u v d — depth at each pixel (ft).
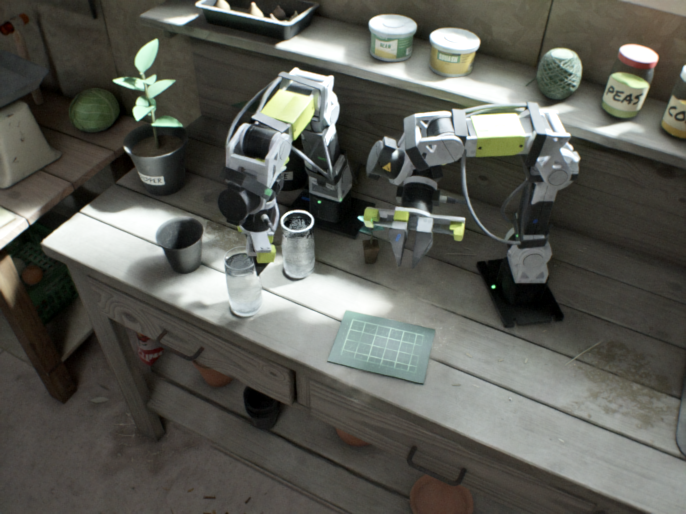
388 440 3.884
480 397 3.535
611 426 3.392
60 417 6.616
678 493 3.090
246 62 5.040
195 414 5.865
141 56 4.264
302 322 3.930
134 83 4.326
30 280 7.067
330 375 3.645
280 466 5.491
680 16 3.349
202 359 4.429
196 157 5.223
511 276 3.930
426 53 4.064
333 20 4.439
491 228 4.595
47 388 6.655
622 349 3.783
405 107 4.587
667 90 3.657
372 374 3.648
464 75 3.835
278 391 4.173
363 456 5.570
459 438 3.406
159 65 5.679
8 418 6.585
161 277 4.203
